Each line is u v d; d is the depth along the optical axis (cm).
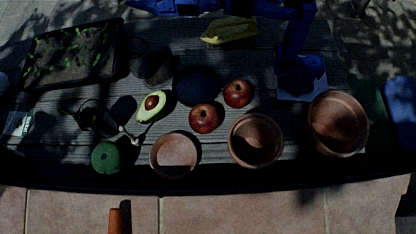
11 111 56.0
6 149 43.6
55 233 32.7
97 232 33.3
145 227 33.9
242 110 56.5
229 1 34.8
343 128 48.8
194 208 35.2
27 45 65.7
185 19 67.4
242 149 52.1
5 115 56.0
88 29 61.7
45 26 182.0
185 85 58.7
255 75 60.1
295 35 40.5
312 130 41.2
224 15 180.5
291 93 56.7
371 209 34.4
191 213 34.9
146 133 54.3
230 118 55.7
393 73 162.6
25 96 58.2
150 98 51.5
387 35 178.3
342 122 48.8
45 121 55.3
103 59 57.4
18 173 49.7
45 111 56.4
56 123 55.1
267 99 57.5
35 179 49.4
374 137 87.4
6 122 54.7
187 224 34.2
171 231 33.8
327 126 53.5
